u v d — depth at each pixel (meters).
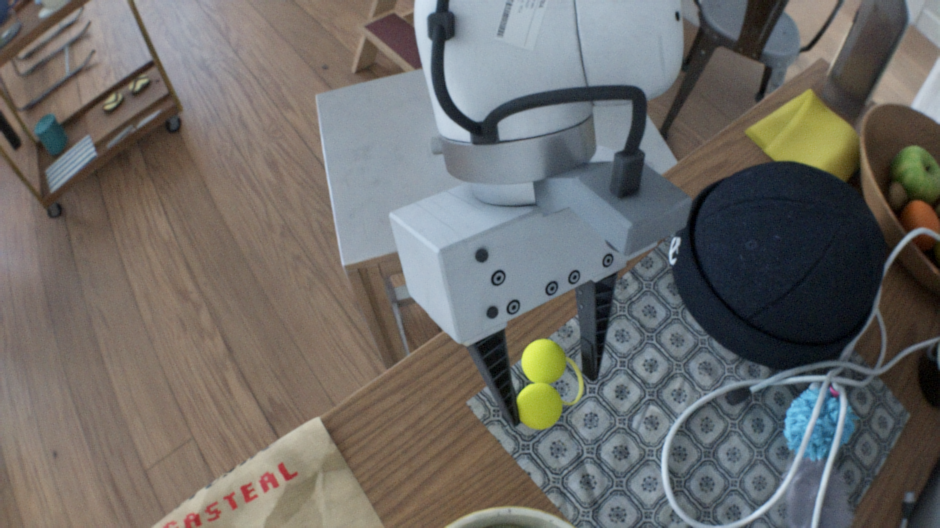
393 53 1.654
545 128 0.236
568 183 0.229
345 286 1.485
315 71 1.931
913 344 0.455
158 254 1.551
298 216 1.603
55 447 1.234
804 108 0.601
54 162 1.655
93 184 1.715
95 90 2.006
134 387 1.337
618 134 0.733
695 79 1.517
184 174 1.707
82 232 1.607
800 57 2.014
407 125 0.745
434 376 0.459
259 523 0.389
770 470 0.406
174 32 2.165
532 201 0.264
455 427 0.438
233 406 1.319
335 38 2.031
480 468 0.421
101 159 1.620
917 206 0.480
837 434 0.354
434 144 0.286
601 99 0.182
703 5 1.424
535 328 0.479
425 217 0.275
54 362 1.367
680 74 1.905
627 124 0.743
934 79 1.128
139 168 1.736
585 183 0.215
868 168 0.474
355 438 0.433
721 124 1.778
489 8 0.209
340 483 0.413
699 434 0.427
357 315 1.443
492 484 0.414
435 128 0.741
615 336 0.472
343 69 1.928
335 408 0.446
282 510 0.398
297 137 1.763
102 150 1.660
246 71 1.960
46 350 1.386
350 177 0.702
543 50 0.212
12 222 1.653
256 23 2.131
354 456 0.426
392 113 0.758
